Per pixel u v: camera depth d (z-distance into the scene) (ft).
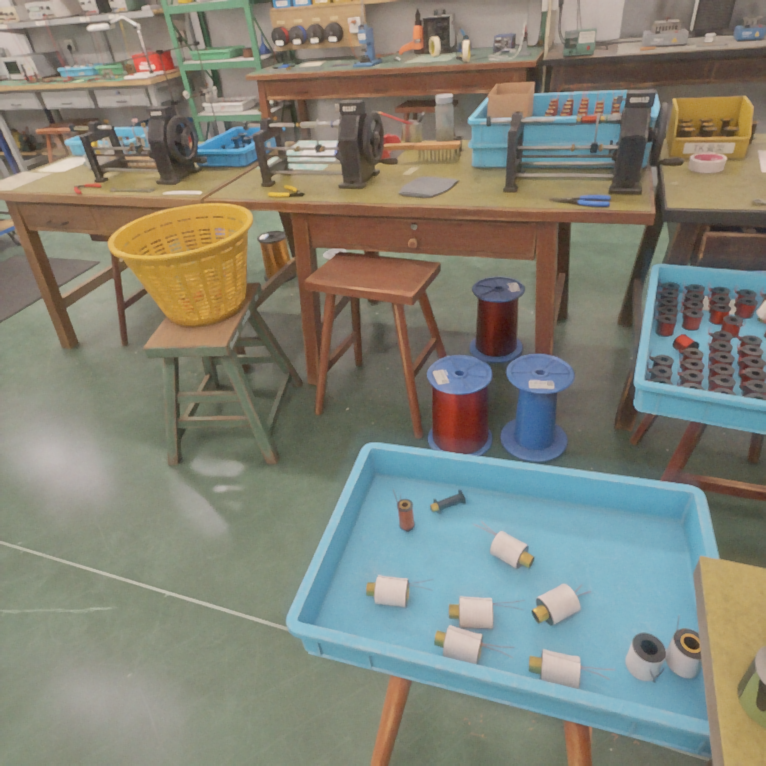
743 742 1.464
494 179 5.710
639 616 2.559
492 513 3.103
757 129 11.999
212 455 6.287
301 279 6.362
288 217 8.328
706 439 5.800
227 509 5.619
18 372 8.097
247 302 5.939
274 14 13.000
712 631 1.700
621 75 10.394
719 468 5.473
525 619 2.595
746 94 11.707
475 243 5.461
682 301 4.433
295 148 5.844
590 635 2.508
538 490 3.120
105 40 15.477
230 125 15.993
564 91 12.463
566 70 10.632
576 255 9.519
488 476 3.165
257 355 6.873
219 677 4.265
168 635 4.581
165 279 5.106
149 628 4.647
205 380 6.979
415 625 2.619
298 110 14.738
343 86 12.173
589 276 8.875
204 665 4.351
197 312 5.450
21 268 11.266
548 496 3.126
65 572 5.182
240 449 6.326
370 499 3.265
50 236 12.710
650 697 2.284
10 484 6.207
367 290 5.502
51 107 14.946
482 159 5.980
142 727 4.028
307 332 6.757
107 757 3.893
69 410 7.231
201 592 4.876
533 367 5.559
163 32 14.891
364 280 5.668
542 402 5.463
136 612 4.778
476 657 2.369
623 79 10.344
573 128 5.522
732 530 4.898
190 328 5.594
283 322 8.579
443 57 11.978
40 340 8.811
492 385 6.850
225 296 5.476
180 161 6.523
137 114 16.789
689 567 2.731
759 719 1.482
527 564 2.737
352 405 6.783
